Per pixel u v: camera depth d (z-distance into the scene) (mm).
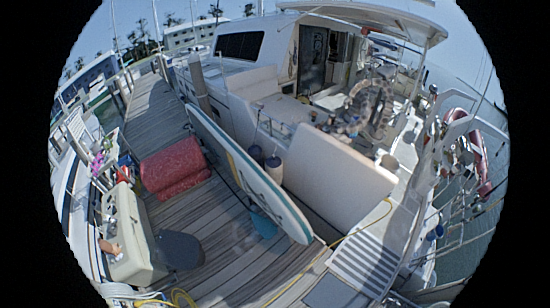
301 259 1425
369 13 1291
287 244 1559
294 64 2734
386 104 1286
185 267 929
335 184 1395
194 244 1099
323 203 1709
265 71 2419
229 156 1544
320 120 2126
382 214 1730
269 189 1254
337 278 1226
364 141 1506
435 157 1818
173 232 1149
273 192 1240
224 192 2051
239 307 1008
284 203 1203
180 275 1170
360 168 1086
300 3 1495
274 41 2598
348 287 1127
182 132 3073
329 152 1261
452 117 2454
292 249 1514
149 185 1596
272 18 2498
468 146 980
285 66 2679
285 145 1788
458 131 1317
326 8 1637
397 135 2678
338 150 1175
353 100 1597
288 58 2613
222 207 1885
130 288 546
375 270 1212
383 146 2711
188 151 1886
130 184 1681
